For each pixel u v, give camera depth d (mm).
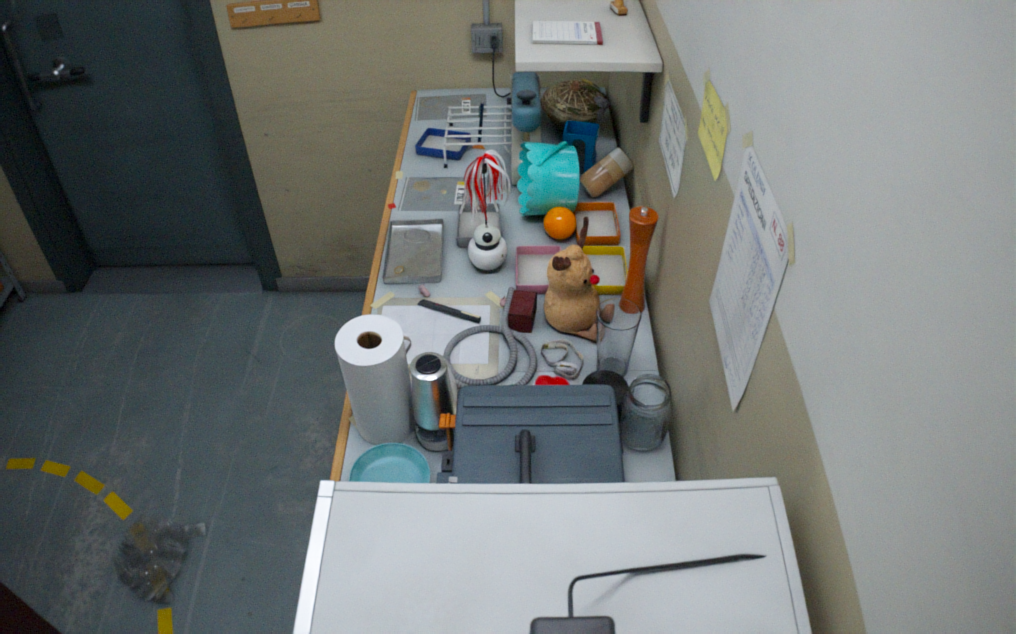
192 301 2971
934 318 465
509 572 653
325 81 2343
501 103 2261
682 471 1294
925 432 473
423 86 2354
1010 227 372
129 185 2825
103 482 2322
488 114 2084
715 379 1080
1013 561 352
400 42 2246
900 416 512
